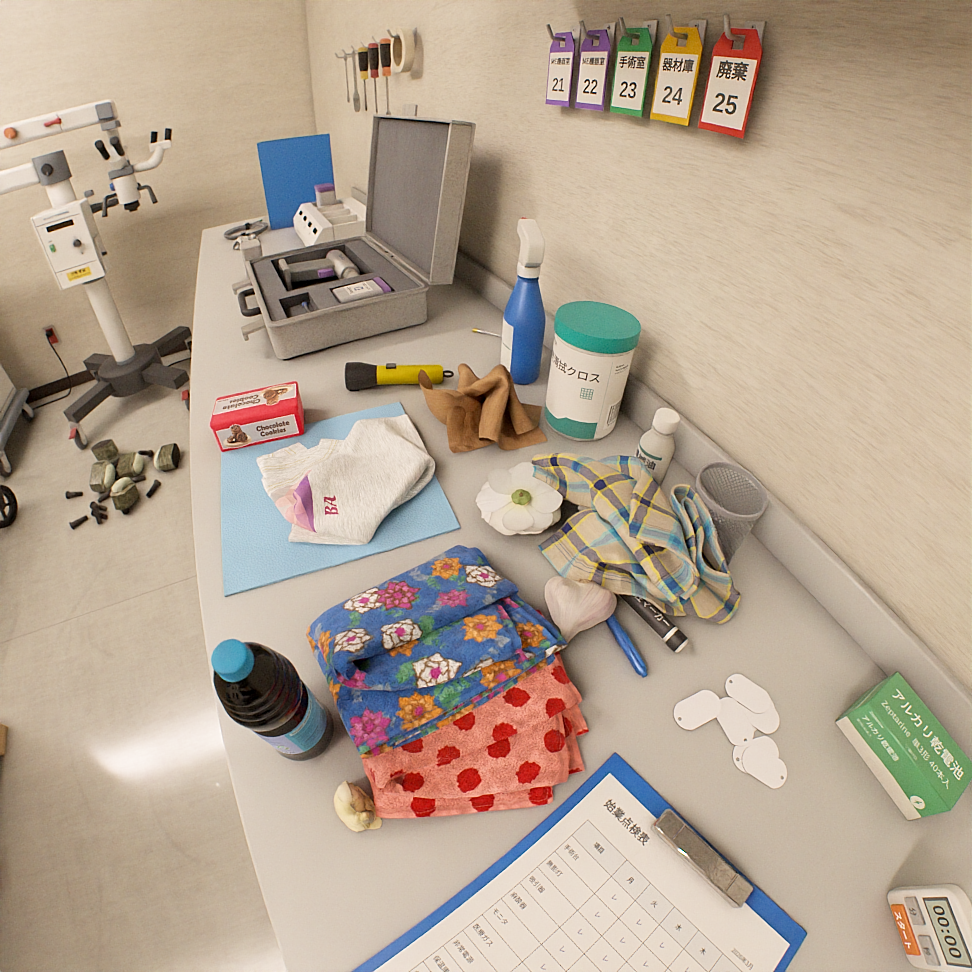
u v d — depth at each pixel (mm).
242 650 247
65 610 1250
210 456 604
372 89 1214
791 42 293
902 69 231
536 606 464
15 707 989
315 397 707
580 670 415
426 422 668
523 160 723
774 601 467
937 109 224
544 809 324
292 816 307
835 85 281
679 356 585
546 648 388
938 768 274
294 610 446
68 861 747
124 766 946
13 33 1105
